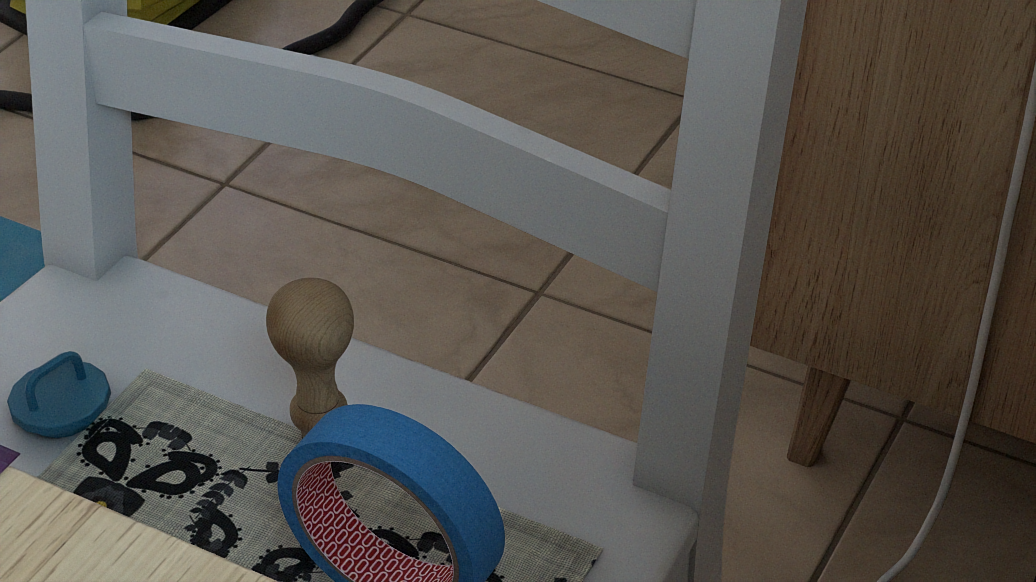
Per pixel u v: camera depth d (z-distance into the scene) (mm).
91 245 980
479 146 854
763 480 1514
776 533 1471
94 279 991
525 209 858
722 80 763
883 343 1360
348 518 833
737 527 1476
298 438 902
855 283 1340
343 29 1982
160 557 462
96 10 920
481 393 927
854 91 1246
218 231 1753
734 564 1448
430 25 2013
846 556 1453
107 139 961
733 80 760
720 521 910
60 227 985
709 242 800
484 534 773
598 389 1593
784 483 1511
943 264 1293
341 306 837
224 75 902
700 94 770
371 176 1815
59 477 883
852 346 1376
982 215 1255
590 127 1874
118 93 934
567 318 1661
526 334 1645
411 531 857
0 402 923
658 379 845
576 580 835
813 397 1486
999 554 1455
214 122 923
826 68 1246
